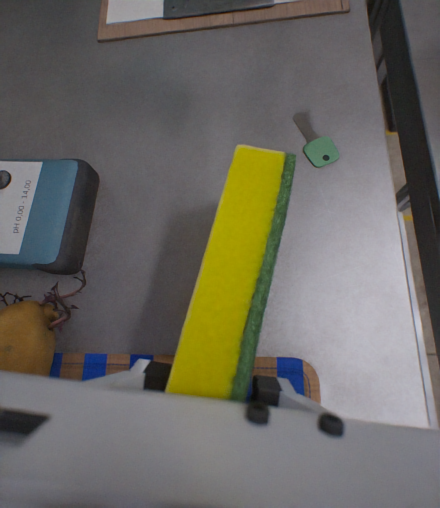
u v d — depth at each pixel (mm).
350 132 232
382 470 62
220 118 248
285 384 122
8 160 221
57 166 214
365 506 52
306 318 200
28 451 54
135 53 276
